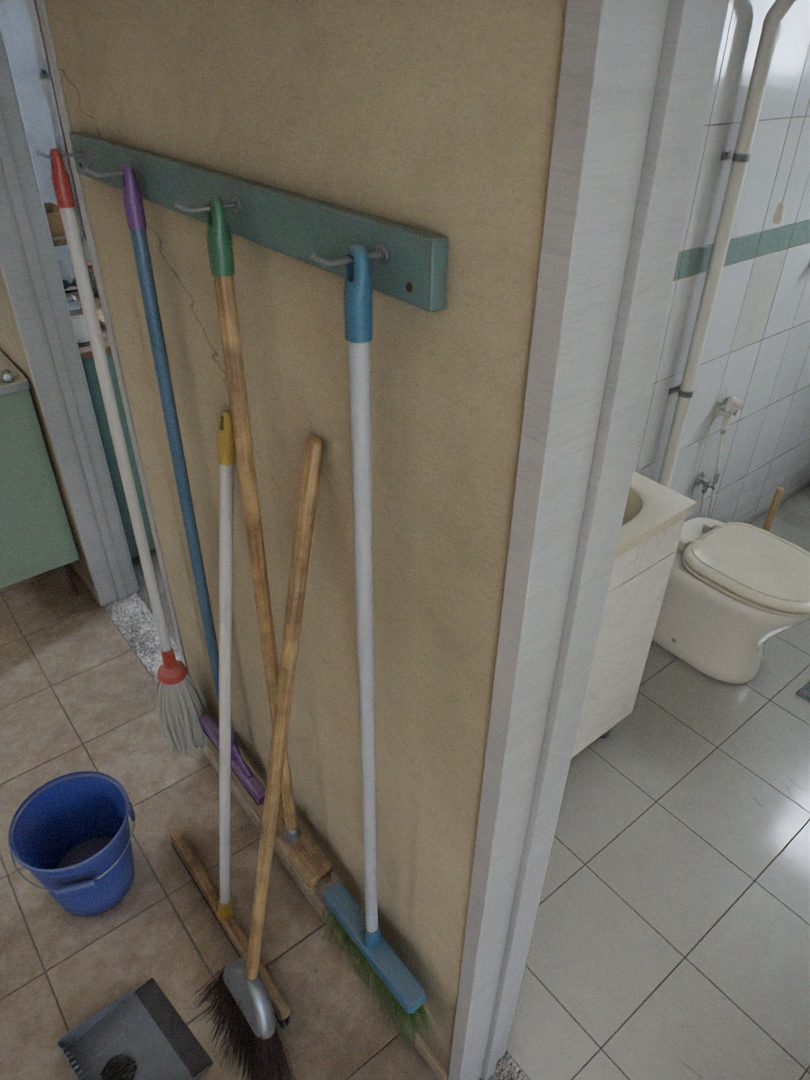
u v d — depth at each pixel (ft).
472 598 2.587
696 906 5.905
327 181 2.385
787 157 6.806
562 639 2.600
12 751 7.119
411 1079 4.928
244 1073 4.791
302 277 2.711
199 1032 5.147
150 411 4.698
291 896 5.974
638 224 1.800
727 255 6.923
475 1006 4.052
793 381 9.223
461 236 2.004
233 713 5.761
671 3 1.549
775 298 7.917
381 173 2.166
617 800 6.719
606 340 1.967
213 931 5.733
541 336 1.890
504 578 2.400
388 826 4.010
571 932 5.733
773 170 6.760
